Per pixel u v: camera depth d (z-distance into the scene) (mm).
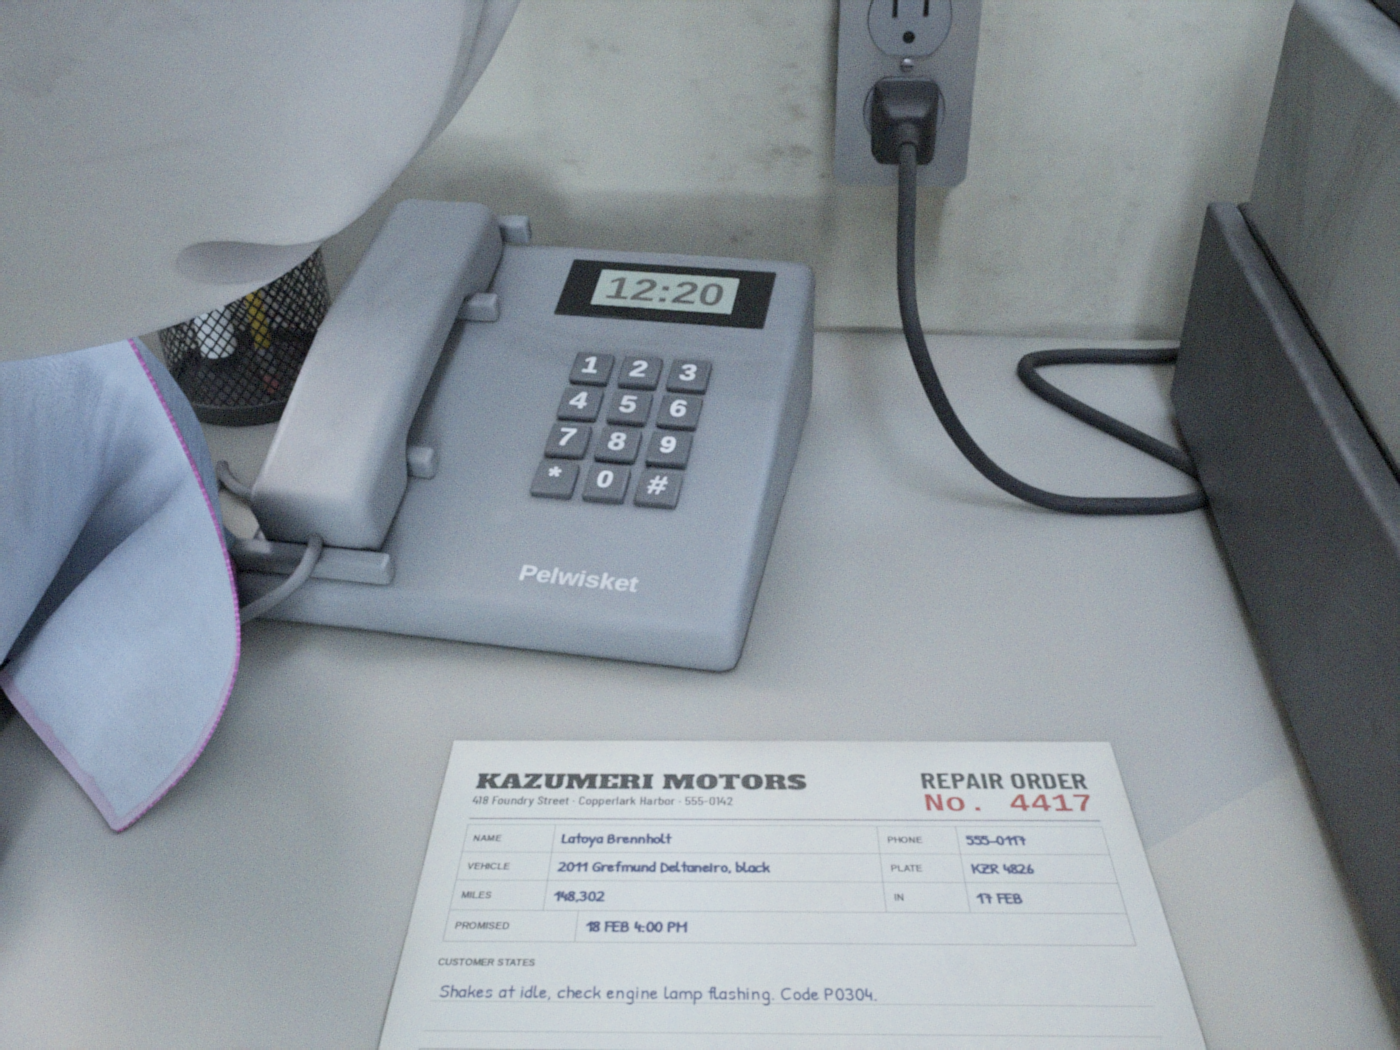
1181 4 614
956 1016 373
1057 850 420
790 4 629
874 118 591
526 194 692
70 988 387
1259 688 480
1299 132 497
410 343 530
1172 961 386
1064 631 507
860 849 422
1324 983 380
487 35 79
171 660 467
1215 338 559
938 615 516
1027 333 709
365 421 509
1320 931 395
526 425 550
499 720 474
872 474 597
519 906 406
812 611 520
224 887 416
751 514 514
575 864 419
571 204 692
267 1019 377
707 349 570
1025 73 636
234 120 74
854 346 695
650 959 390
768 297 587
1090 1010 373
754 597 513
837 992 380
